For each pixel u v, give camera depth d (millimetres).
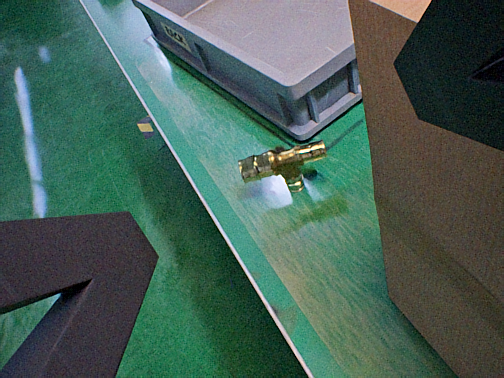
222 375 1054
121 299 60
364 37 117
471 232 125
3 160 2070
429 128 113
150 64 553
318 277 283
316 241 302
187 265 1306
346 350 248
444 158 115
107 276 59
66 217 57
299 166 317
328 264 287
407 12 97
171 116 460
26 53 2897
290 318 271
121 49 610
